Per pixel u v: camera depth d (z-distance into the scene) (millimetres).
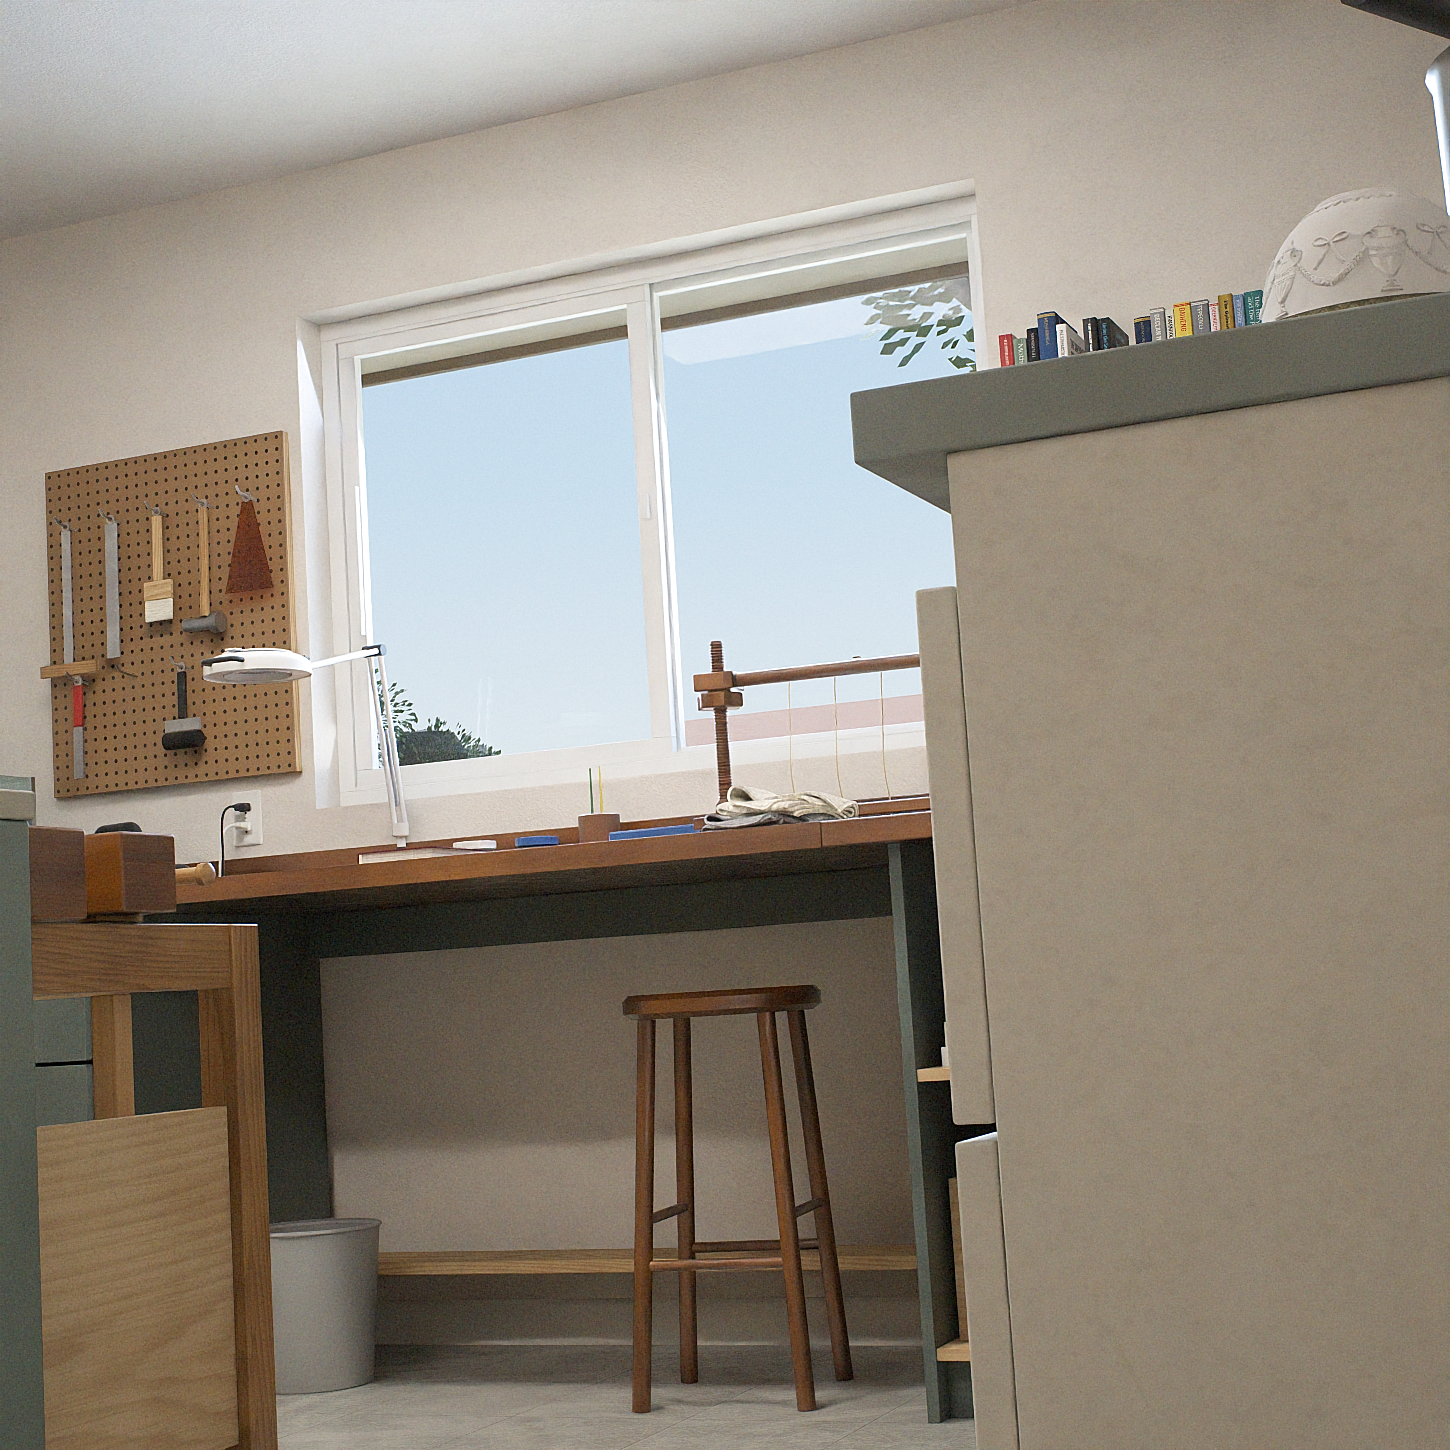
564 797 4575
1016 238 4294
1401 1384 879
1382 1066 891
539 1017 4557
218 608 4908
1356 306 944
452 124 4739
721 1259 3678
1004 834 959
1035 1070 945
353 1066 4717
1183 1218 917
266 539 4874
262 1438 2514
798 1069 3896
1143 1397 917
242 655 4165
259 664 4161
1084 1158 935
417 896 4248
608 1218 4463
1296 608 919
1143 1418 917
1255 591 926
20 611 5153
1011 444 971
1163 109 4202
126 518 5024
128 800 4994
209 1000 2564
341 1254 4096
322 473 4956
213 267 5019
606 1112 4483
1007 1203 946
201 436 4995
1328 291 964
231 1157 2536
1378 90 4051
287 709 4818
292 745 4806
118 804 5004
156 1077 4216
